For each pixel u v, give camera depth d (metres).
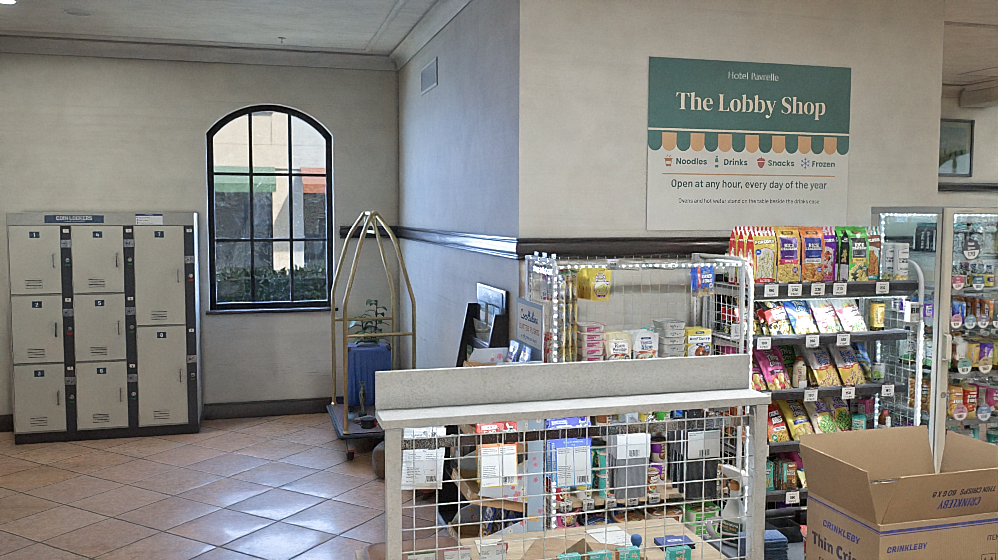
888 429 2.238
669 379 2.114
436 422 1.862
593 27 4.391
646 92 4.495
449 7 5.643
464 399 1.975
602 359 4.089
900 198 4.968
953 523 1.944
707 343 4.287
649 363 2.096
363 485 5.746
